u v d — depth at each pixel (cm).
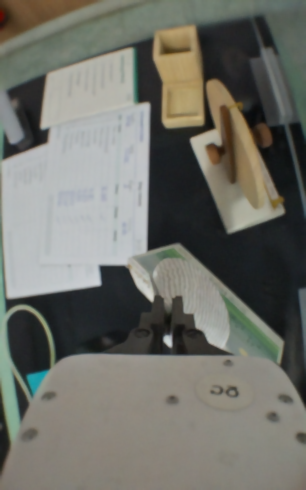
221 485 6.1
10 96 62.0
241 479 6.3
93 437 7.7
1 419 90.7
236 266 46.2
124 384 10.1
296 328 43.0
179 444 7.4
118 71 54.1
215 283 43.7
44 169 56.4
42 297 54.4
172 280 22.8
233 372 10.9
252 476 6.4
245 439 7.6
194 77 47.2
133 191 51.0
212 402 9.1
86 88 55.4
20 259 56.0
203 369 11.1
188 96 49.6
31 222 56.0
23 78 158.4
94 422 8.3
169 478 6.3
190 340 14.6
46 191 55.6
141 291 49.6
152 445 7.4
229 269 46.4
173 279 23.0
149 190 50.8
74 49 150.7
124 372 10.9
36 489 6.0
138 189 50.8
